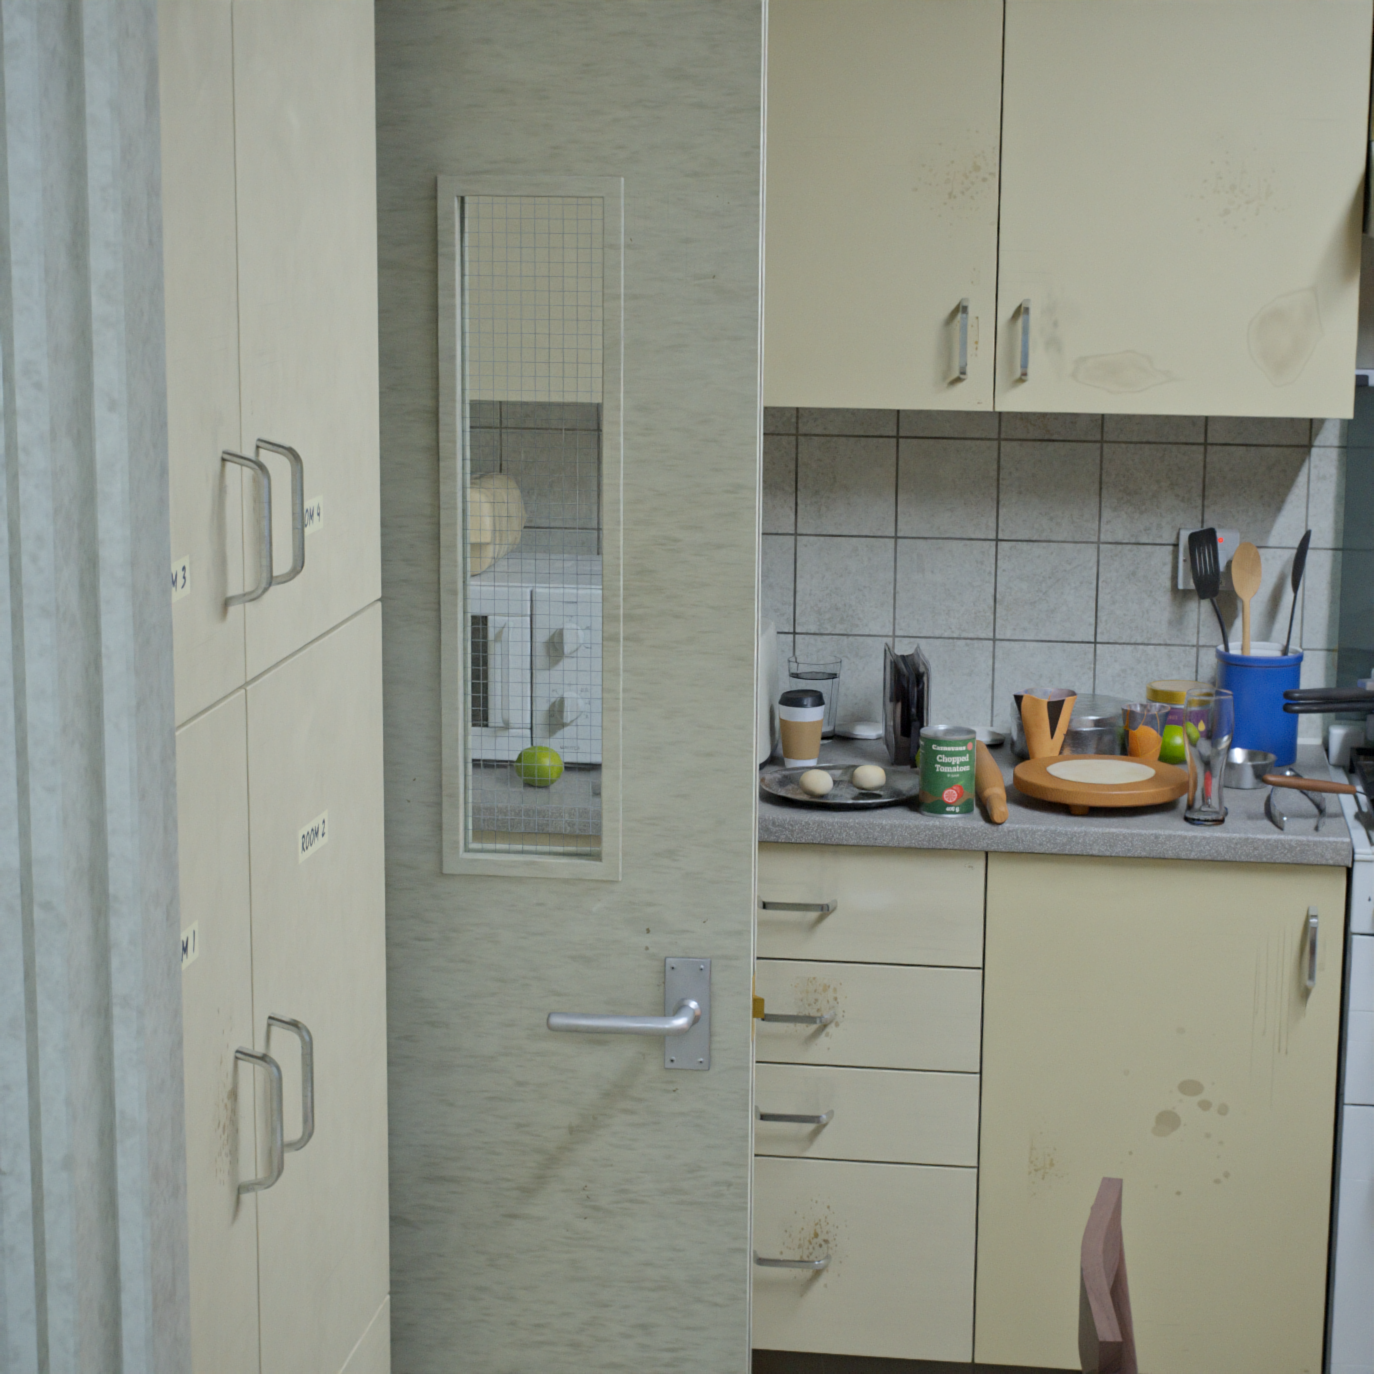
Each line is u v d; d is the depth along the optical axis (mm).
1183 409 4034
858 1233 4044
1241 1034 3918
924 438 4413
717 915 2675
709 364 2584
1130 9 3947
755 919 2706
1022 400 4062
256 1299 2211
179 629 1973
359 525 2436
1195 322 4010
